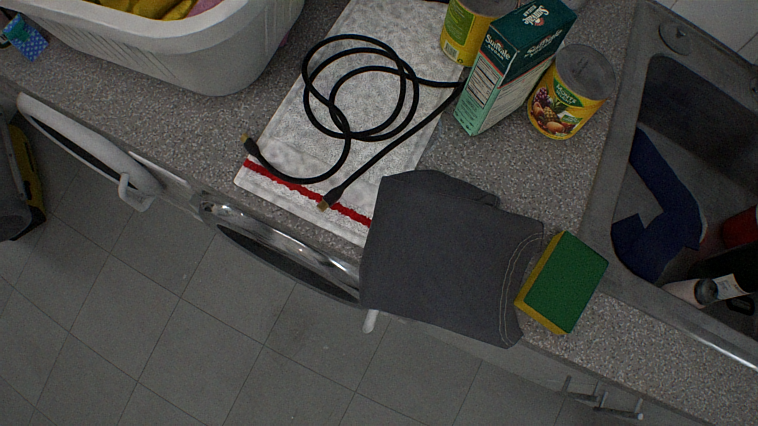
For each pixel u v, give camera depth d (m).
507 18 0.387
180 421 1.246
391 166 0.525
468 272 0.485
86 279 1.351
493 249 0.497
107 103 0.541
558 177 0.536
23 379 1.238
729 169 0.723
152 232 1.407
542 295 0.456
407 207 0.489
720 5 0.568
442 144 0.540
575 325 0.486
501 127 0.551
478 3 0.477
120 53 0.490
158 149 0.525
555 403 1.306
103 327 1.311
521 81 0.458
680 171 0.739
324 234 0.504
